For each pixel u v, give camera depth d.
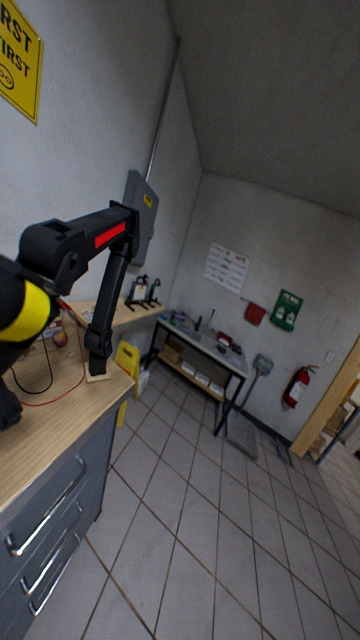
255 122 0.965
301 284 1.482
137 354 1.192
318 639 0.588
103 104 0.562
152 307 1.314
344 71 0.558
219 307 1.920
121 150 0.724
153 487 0.938
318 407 1.509
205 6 0.580
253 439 1.546
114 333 1.268
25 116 0.384
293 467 1.479
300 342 1.548
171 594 0.590
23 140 0.399
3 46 0.301
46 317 0.169
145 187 0.876
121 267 0.391
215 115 1.055
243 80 0.777
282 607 0.647
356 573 0.847
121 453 1.039
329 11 0.454
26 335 0.156
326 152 0.890
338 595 0.735
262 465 1.384
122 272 0.405
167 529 0.782
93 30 0.438
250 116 0.944
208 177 1.763
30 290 0.143
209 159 1.540
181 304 2.144
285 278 1.546
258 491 1.149
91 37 0.441
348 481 1.561
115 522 0.725
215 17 0.599
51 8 0.343
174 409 1.629
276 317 1.569
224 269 1.831
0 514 0.169
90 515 0.557
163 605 0.557
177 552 0.714
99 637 0.449
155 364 2.211
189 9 0.607
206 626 0.544
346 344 1.350
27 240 0.157
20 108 0.367
